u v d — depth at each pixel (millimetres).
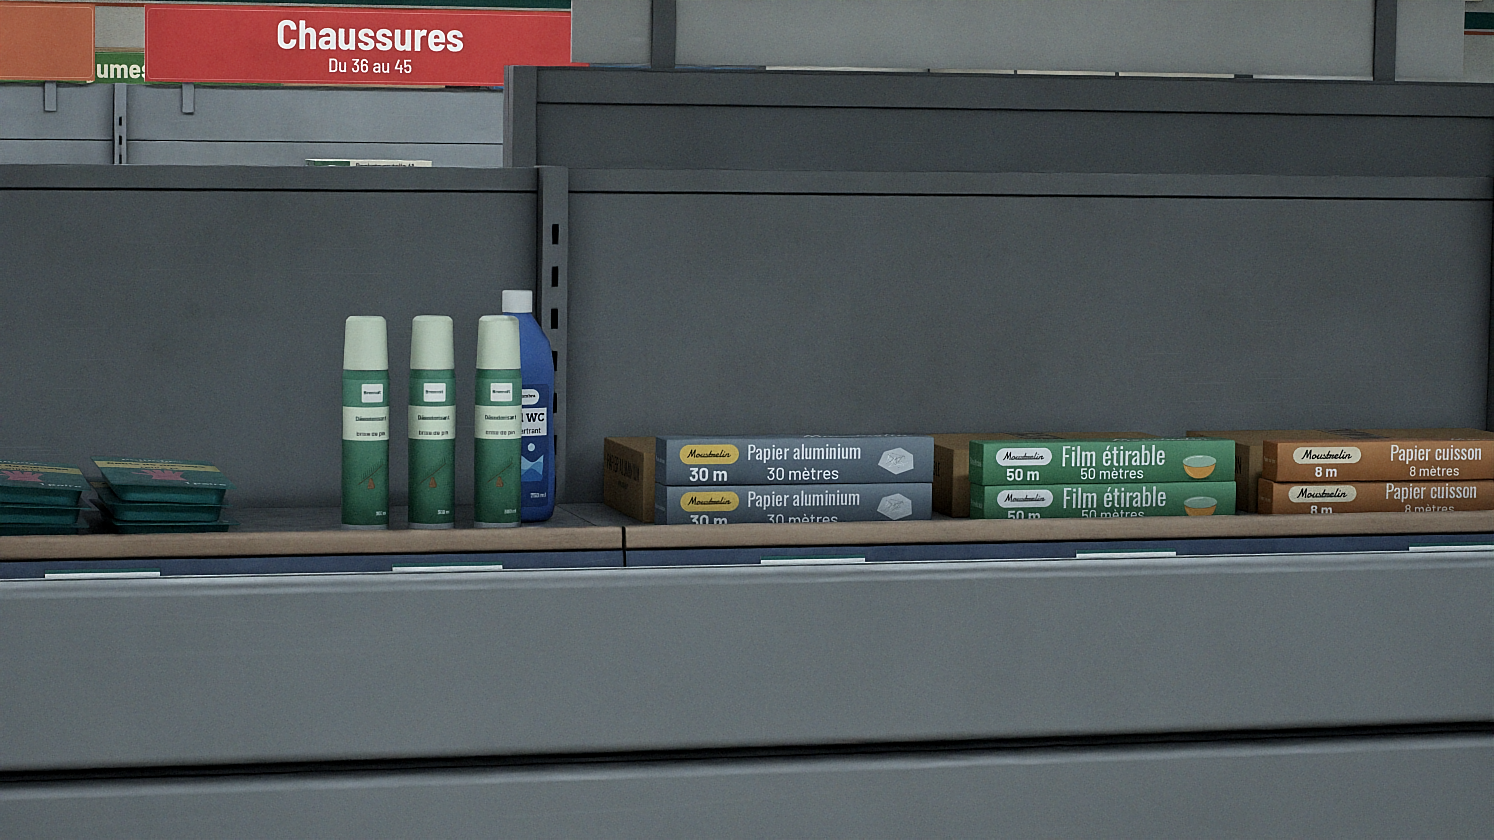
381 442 3947
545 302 4300
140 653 540
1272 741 592
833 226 4417
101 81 15207
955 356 4472
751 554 4006
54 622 536
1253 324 4573
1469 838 600
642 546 3976
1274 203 4566
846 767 571
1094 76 4619
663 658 561
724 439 4049
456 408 4313
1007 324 4486
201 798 544
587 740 559
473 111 9800
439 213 4288
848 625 569
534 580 555
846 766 571
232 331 4236
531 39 9811
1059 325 4504
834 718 569
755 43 4514
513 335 3979
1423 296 4631
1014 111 4594
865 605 569
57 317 4181
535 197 4316
